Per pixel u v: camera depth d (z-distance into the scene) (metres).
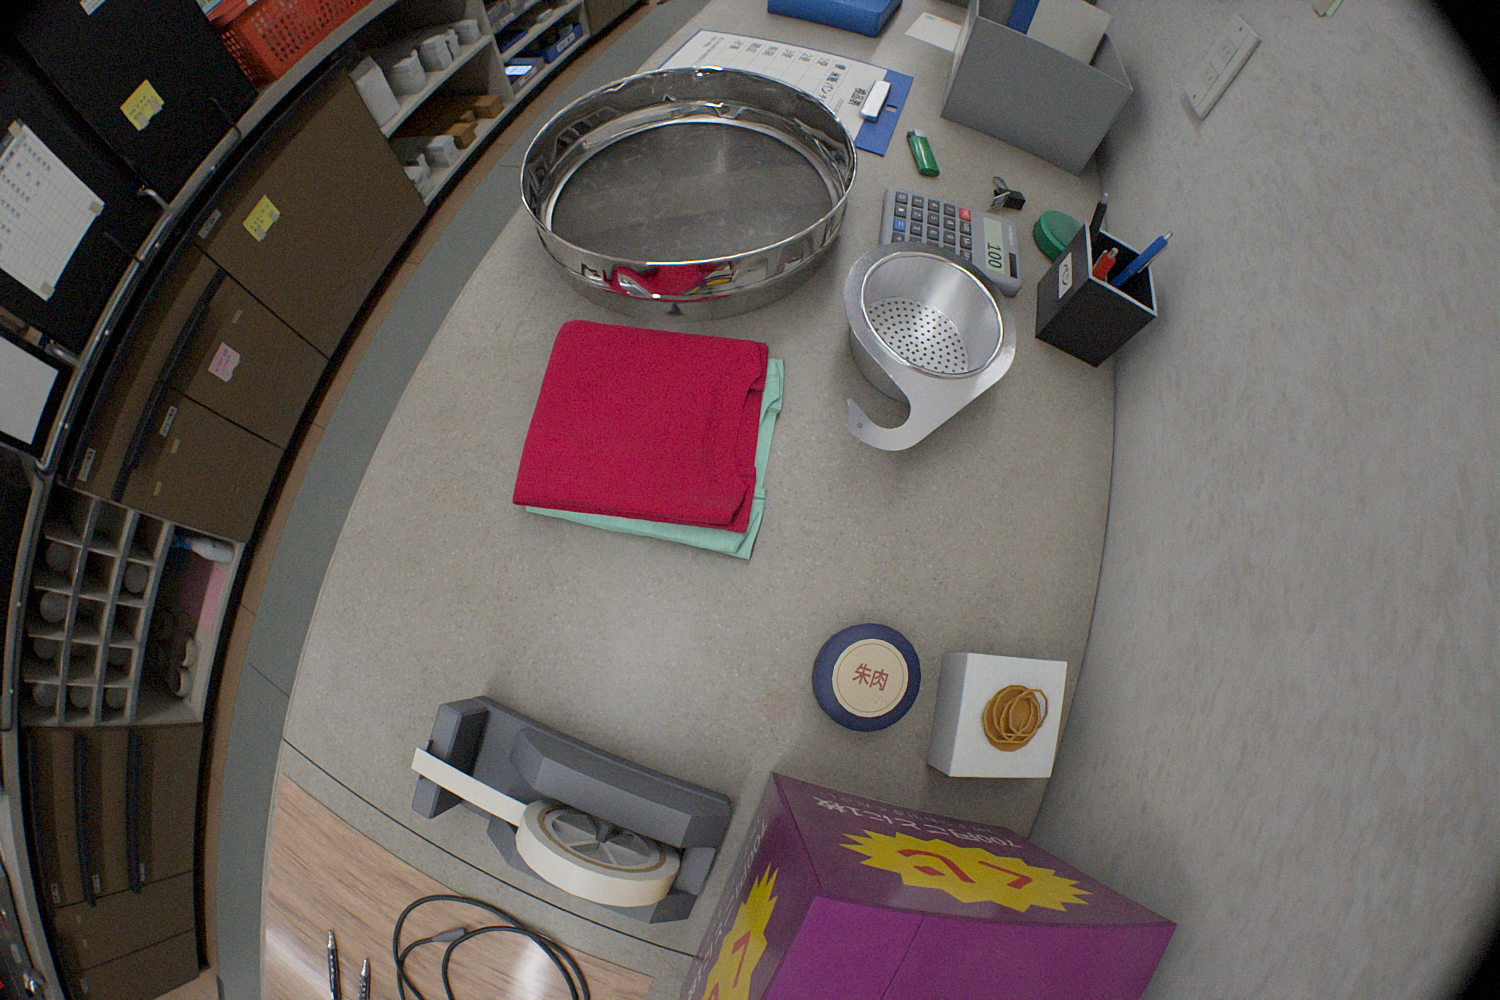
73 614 0.512
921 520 0.391
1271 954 0.089
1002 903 0.171
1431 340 0.080
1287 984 0.069
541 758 0.287
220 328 0.798
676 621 0.373
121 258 0.453
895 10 0.599
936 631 0.371
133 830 0.603
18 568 0.345
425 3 0.985
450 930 0.303
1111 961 0.138
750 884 0.254
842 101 0.507
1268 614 0.188
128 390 0.592
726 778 0.347
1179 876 0.175
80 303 0.394
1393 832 0.061
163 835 0.731
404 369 1.287
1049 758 0.305
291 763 0.336
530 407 0.411
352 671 0.359
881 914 0.151
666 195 0.457
